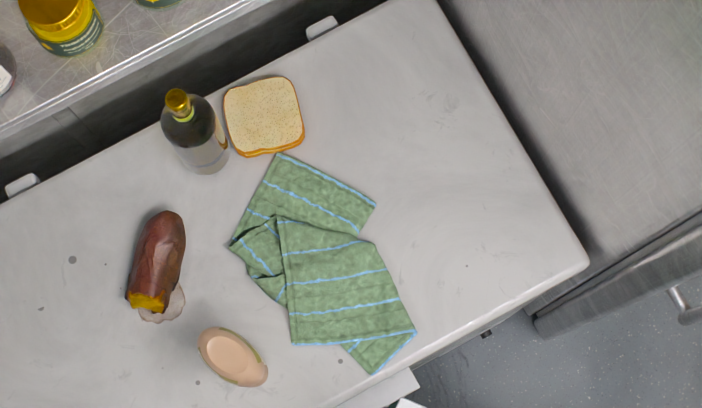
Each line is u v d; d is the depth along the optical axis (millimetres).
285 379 1723
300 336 1729
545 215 1760
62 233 1767
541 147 1739
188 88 2211
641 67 1217
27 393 1726
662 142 1269
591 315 1987
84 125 2105
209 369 1592
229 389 1722
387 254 1753
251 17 2039
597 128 1451
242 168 1780
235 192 1773
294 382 1722
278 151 1775
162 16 1090
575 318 2114
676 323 2574
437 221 1761
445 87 1797
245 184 1775
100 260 1758
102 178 1780
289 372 1725
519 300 1741
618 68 1280
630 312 2580
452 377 2561
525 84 1649
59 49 1050
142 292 1691
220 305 1744
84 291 1751
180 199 1773
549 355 2566
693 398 2545
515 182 1769
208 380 1725
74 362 1732
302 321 1725
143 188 1777
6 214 1773
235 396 1720
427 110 1791
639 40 1185
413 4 1821
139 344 1736
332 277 1705
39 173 2224
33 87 1080
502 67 1716
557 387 2554
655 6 1107
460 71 1801
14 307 1748
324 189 1761
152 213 1770
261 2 1118
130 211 1771
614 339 2570
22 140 2023
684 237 1366
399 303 1721
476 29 1744
